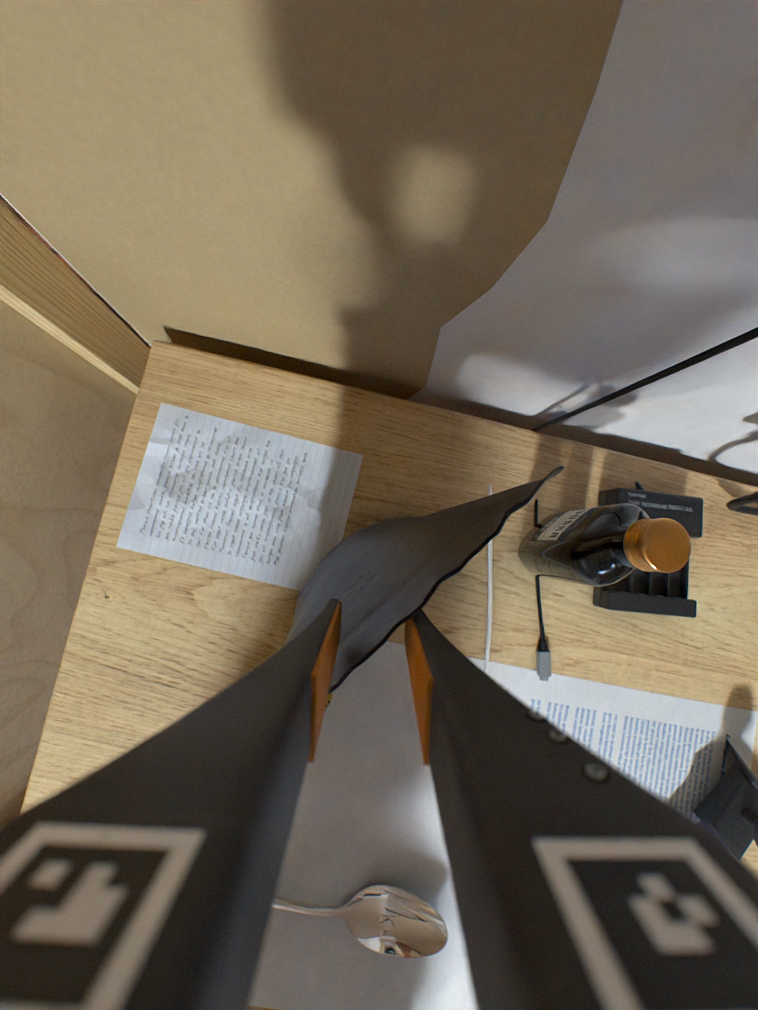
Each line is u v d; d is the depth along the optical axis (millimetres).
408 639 135
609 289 209
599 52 116
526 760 59
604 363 278
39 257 270
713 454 390
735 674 377
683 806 360
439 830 339
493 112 138
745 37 106
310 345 346
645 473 386
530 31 115
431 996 326
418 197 179
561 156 148
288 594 345
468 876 51
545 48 118
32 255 265
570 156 147
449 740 68
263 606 342
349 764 337
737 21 103
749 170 138
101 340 349
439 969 329
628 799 51
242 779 53
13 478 310
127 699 326
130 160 191
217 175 190
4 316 272
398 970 326
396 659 348
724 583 384
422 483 365
